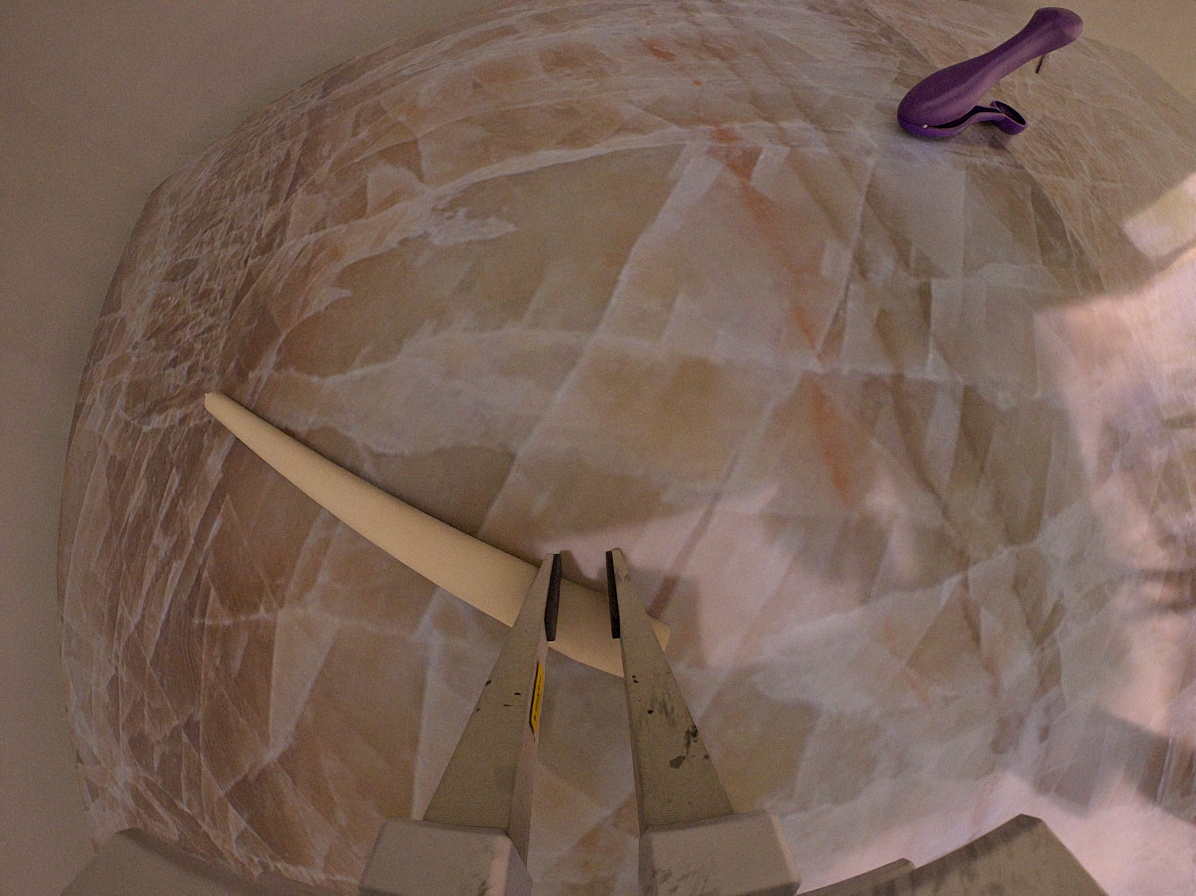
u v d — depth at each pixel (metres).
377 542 0.117
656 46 0.196
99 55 0.175
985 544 0.109
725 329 0.140
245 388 0.161
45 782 0.129
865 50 0.186
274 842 0.103
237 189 0.217
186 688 0.126
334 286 0.168
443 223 0.168
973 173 0.150
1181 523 0.089
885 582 0.112
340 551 0.135
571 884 0.096
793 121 0.166
